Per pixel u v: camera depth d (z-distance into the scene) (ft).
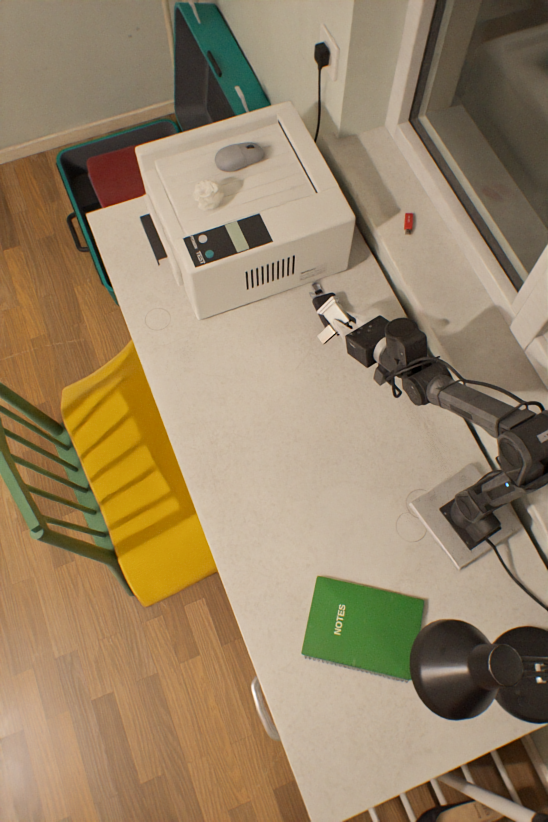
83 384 5.999
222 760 6.155
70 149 8.209
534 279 4.196
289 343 5.050
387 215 5.058
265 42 6.157
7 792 6.051
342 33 4.588
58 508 7.040
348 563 4.432
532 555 4.457
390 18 4.494
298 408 4.850
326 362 4.991
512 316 4.595
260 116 5.040
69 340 7.793
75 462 5.668
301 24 5.209
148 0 7.658
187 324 5.108
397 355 4.080
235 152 4.872
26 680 6.406
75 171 8.492
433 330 4.691
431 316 4.729
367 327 4.411
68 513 7.021
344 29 4.538
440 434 4.779
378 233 5.001
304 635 4.260
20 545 6.892
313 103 5.566
